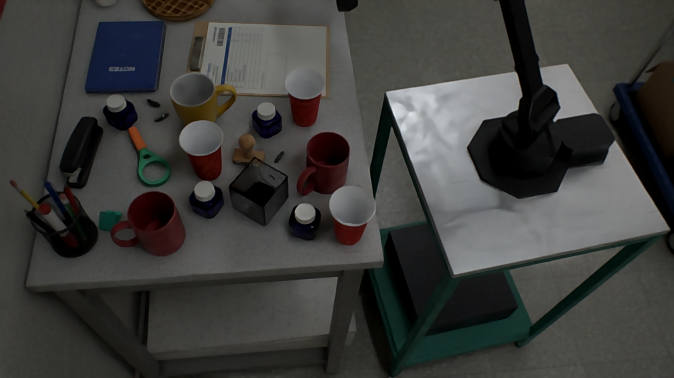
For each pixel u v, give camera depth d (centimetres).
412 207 210.2
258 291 166.0
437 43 256.7
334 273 108.2
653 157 205.8
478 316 162.7
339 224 93.9
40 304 102.4
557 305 153.0
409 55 252.1
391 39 257.1
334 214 98.2
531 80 102.1
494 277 169.2
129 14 131.5
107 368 137.7
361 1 270.2
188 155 100.5
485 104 126.1
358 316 187.2
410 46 255.1
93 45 125.9
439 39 258.1
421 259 171.6
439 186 114.1
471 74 247.1
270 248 100.7
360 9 267.2
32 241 100.7
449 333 169.9
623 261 122.6
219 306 163.2
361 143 113.8
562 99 127.6
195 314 161.7
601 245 108.8
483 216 110.7
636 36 263.4
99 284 97.5
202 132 103.8
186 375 175.4
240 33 128.8
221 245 100.7
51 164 108.7
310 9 134.4
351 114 117.7
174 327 159.5
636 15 271.2
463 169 116.5
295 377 176.1
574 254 110.2
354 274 106.9
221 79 121.2
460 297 165.5
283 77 122.1
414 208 210.0
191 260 99.0
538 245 107.7
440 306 119.8
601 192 114.6
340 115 117.5
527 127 104.7
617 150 120.4
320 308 163.9
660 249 204.2
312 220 98.4
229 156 111.1
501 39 259.4
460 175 115.7
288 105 118.4
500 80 130.1
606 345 184.7
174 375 163.3
